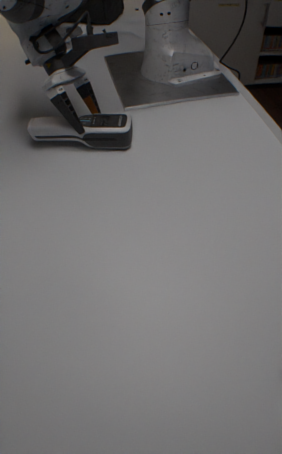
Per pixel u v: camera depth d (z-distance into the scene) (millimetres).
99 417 383
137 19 1099
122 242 534
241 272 498
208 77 796
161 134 686
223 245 527
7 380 408
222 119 716
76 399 396
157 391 402
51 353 432
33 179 620
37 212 573
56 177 621
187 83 783
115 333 449
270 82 2225
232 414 381
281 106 2184
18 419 378
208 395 397
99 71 856
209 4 1618
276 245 524
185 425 376
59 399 396
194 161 637
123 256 519
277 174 616
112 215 565
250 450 352
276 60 2178
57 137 642
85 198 589
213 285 487
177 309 467
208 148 659
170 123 708
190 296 478
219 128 697
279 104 2198
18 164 647
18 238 542
